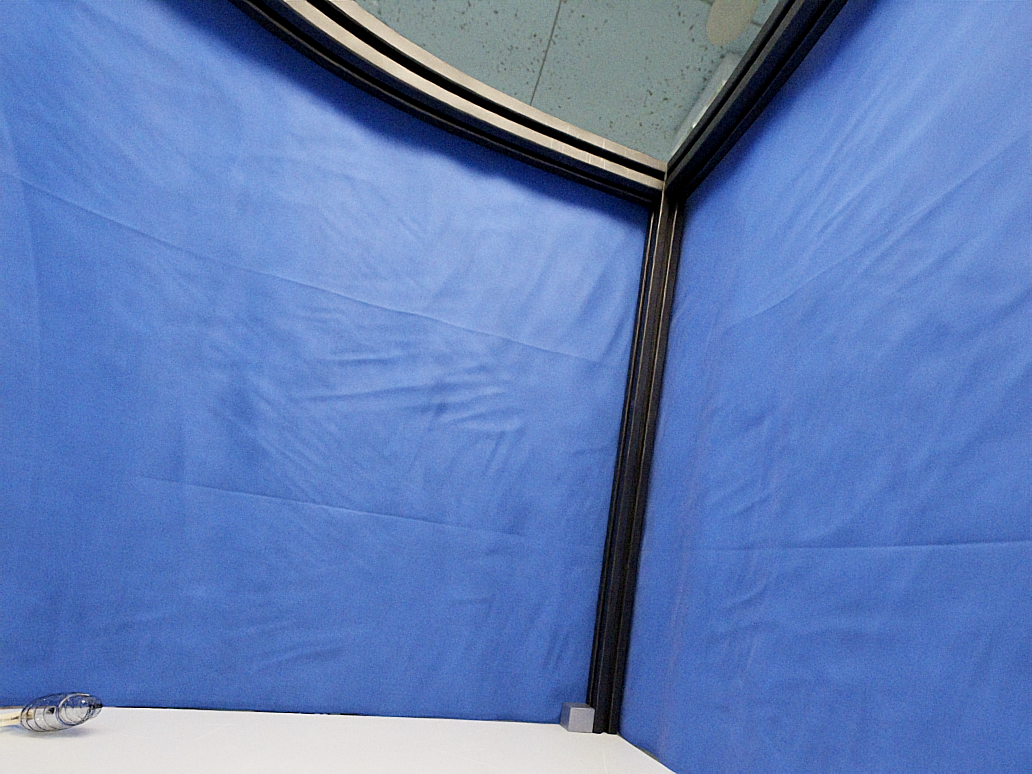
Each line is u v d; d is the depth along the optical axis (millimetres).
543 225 860
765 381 665
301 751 630
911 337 500
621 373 906
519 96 1943
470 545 839
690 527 760
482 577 844
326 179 768
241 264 746
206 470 742
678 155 833
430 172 806
